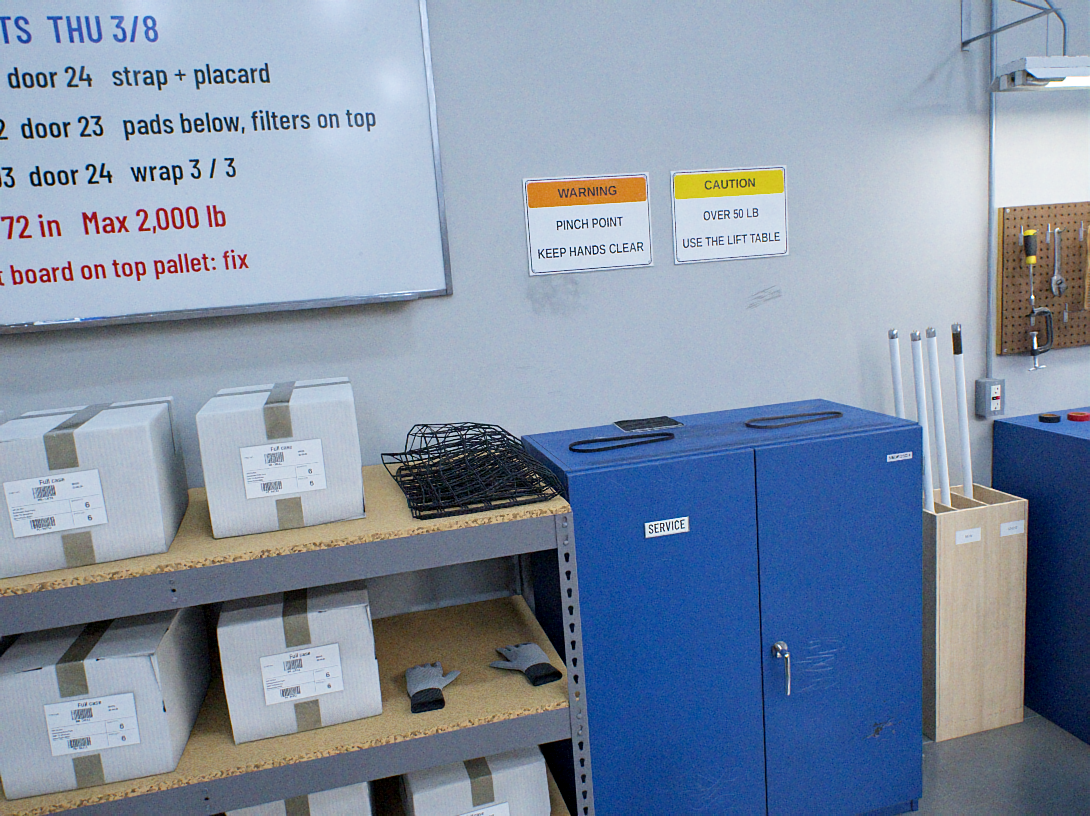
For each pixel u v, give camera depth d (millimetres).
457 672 1900
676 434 2155
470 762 1861
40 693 1535
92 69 1934
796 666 2079
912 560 2119
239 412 1620
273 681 1684
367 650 1731
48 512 1512
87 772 1574
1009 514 2507
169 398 1874
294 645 1686
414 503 1797
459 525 1650
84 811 1549
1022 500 2515
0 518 1491
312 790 1652
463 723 1713
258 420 1632
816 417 2233
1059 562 2522
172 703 1636
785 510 2006
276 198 2072
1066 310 2696
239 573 1556
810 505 2021
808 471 2006
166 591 1528
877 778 2192
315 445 1663
